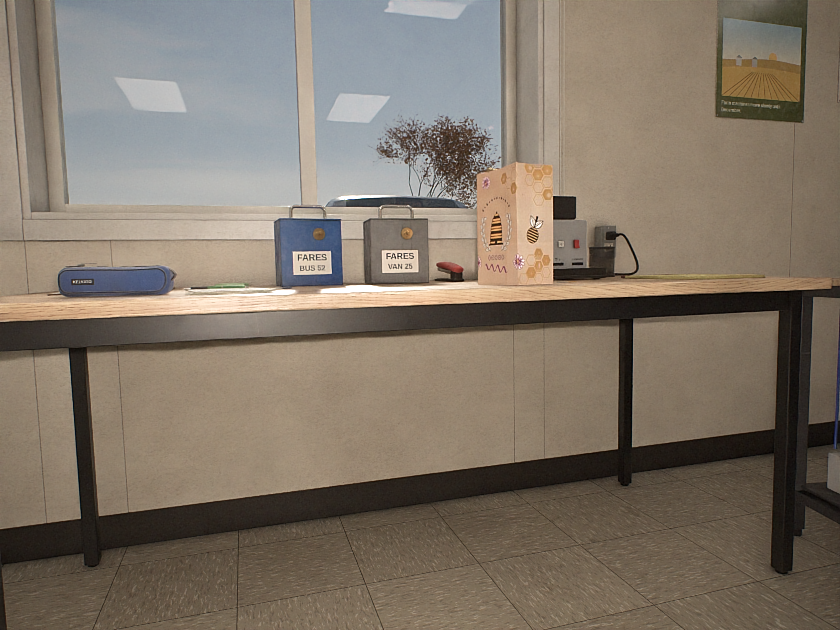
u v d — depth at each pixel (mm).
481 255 1307
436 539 1660
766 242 2259
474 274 1908
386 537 1679
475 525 1745
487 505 1890
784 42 2208
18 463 1560
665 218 2112
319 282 1517
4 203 1499
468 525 1746
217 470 1714
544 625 1252
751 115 2188
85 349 1511
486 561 1530
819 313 2369
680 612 1289
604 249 1835
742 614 1277
